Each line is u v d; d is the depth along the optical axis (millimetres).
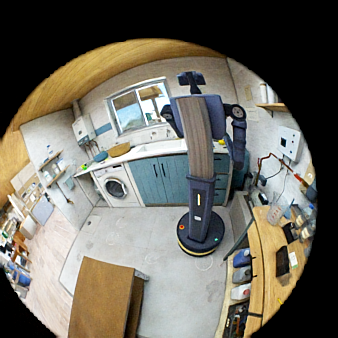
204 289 754
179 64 442
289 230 183
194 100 264
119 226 1691
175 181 1355
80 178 1813
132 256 1271
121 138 1632
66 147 1367
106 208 2115
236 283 547
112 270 742
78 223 1804
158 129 1423
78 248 1502
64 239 1732
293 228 165
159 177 1368
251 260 317
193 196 638
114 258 1287
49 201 2884
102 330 273
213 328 323
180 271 1001
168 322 543
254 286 214
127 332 392
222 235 905
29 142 531
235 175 1206
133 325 470
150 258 1207
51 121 784
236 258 669
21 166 1230
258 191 730
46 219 2600
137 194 1687
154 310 695
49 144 960
